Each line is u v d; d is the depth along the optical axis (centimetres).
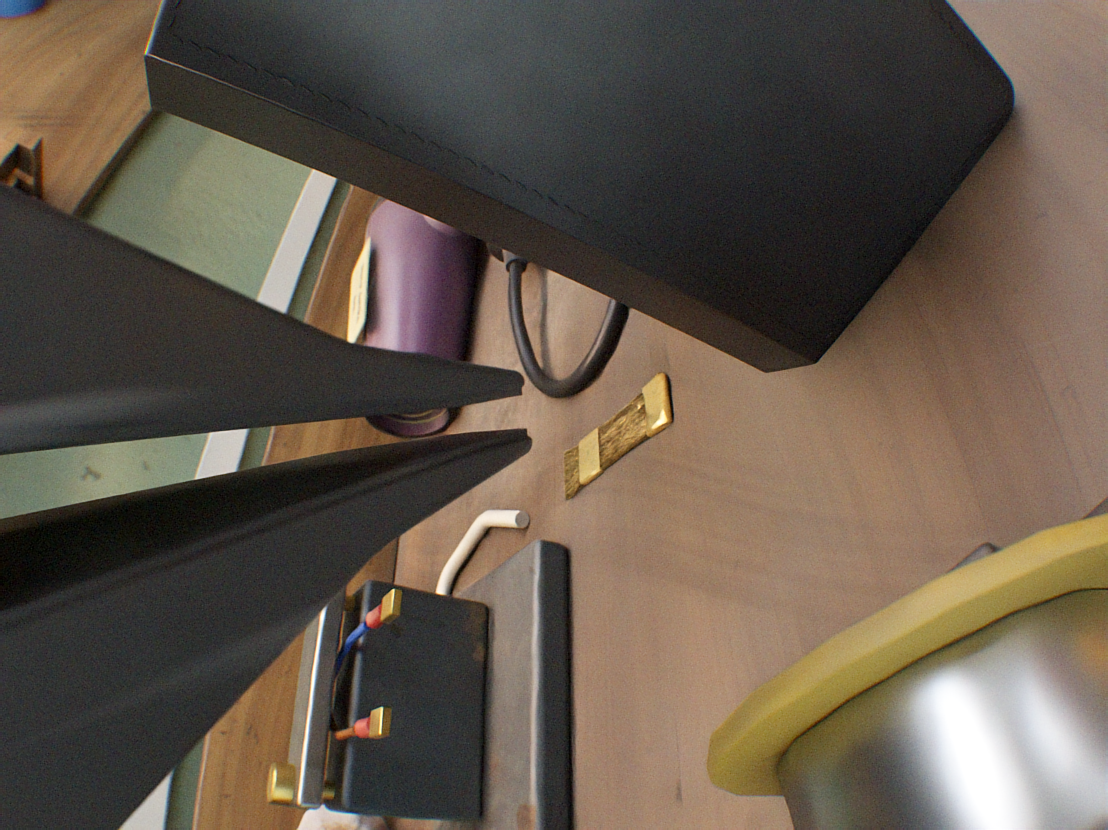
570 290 29.6
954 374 11.7
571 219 11.8
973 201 12.2
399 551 41.3
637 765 16.2
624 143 11.0
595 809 16.9
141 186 45.4
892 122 11.4
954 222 12.5
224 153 52.1
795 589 13.7
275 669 33.3
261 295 45.5
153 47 8.2
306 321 46.1
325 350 5.5
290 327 5.2
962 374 11.5
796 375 15.7
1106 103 9.5
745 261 13.0
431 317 38.4
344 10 8.7
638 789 15.8
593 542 21.6
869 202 12.5
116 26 48.4
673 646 16.6
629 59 10.0
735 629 14.9
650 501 19.5
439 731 20.2
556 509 24.5
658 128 10.9
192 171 49.1
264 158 54.5
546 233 12.1
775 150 11.5
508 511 26.8
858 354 14.1
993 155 11.9
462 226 12.5
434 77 9.7
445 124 10.2
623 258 12.5
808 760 5.2
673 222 12.2
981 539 10.3
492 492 30.5
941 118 11.4
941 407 11.8
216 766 28.8
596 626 19.9
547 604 21.0
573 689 19.9
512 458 7.8
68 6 45.9
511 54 9.6
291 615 5.0
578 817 17.5
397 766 18.8
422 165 10.6
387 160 10.6
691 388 19.4
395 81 9.6
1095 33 9.8
